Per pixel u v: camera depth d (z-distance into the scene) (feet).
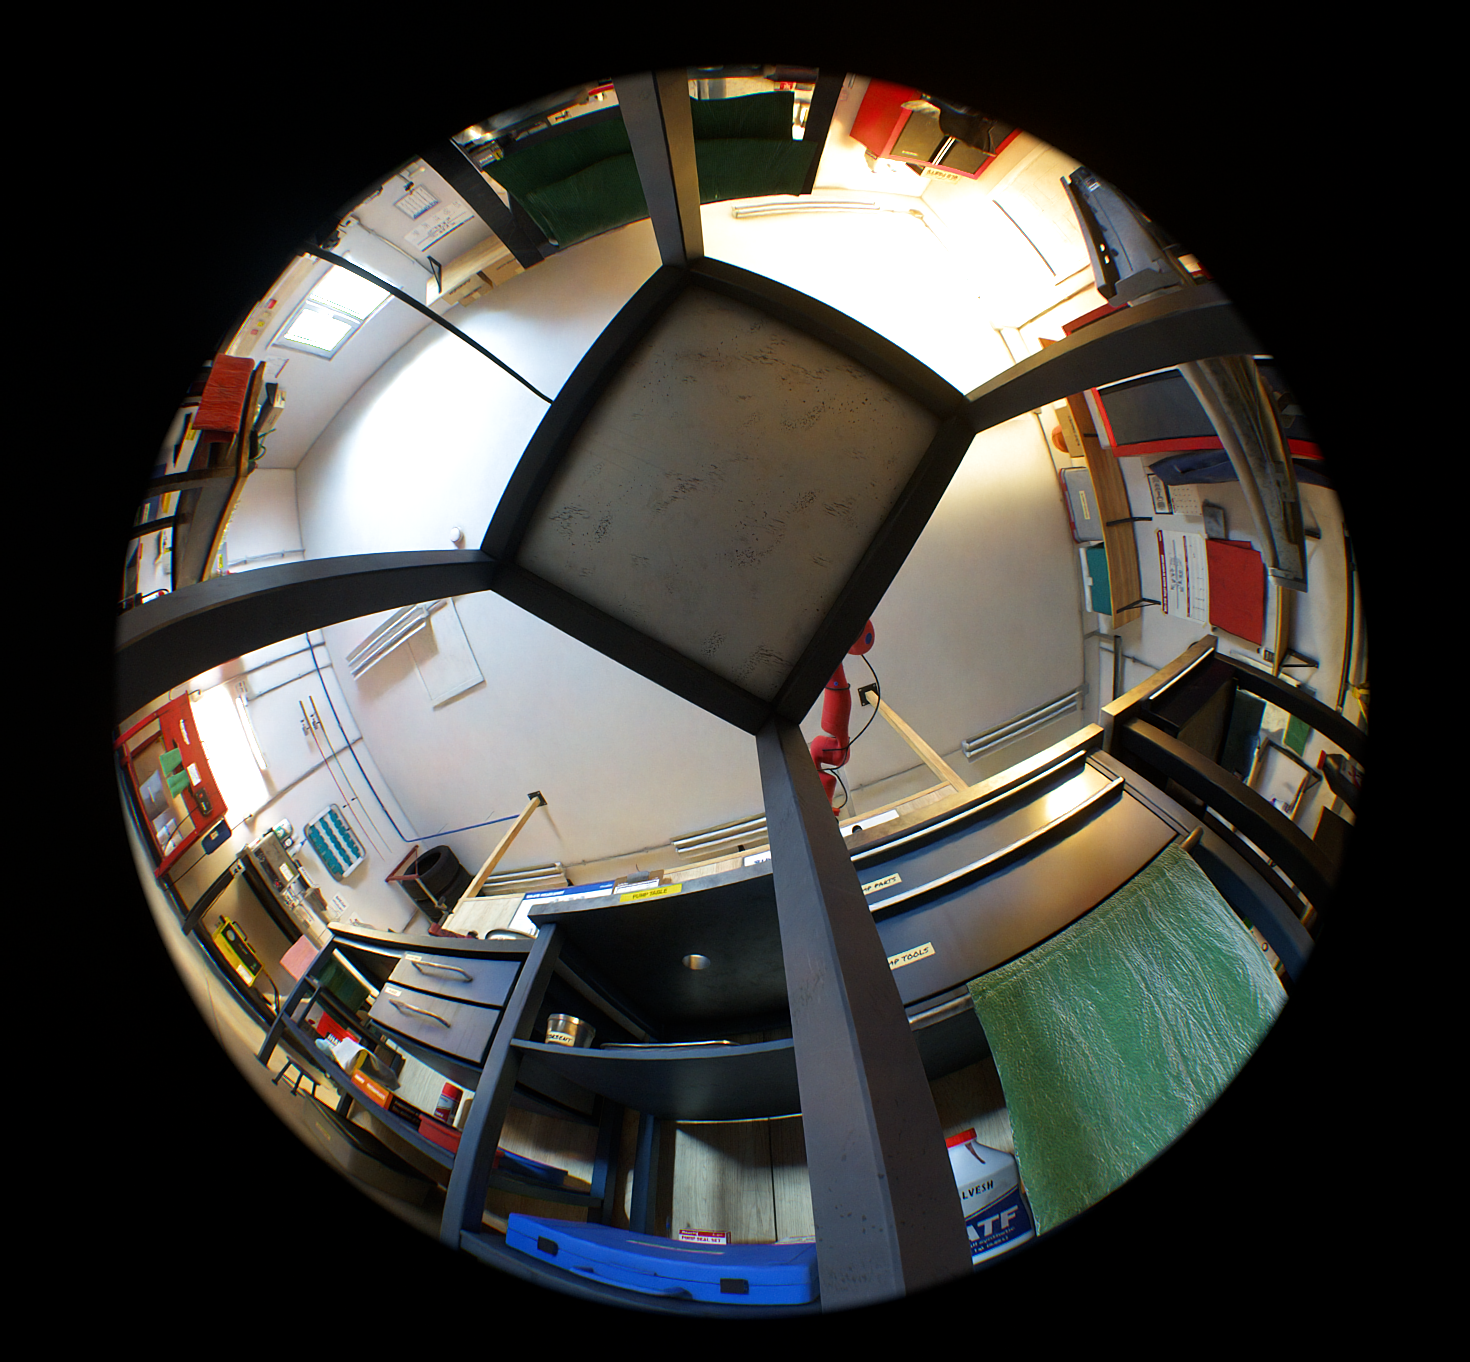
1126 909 0.679
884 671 7.972
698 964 2.184
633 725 8.240
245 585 0.196
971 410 0.745
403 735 8.256
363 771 7.911
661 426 0.903
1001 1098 1.104
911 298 5.140
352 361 3.673
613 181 0.410
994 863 1.421
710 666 1.123
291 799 4.998
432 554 0.686
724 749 8.454
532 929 4.238
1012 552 7.132
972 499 6.788
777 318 0.788
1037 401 0.537
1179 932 0.464
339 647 7.357
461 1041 1.281
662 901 1.919
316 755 6.298
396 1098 0.711
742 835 8.855
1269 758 2.109
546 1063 1.183
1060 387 0.443
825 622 1.048
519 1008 1.358
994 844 1.517
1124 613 5.815
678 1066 1.077
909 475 0.952
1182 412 1.887
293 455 4.608
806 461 0.944
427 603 7.180
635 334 0.751
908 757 8.645
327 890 5.135
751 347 0.825
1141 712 1.604
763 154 0.360
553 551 1.003
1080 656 7.928
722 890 1.893
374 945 2.263
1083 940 0.699
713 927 1.996
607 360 0.753
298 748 5.679
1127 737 1.593
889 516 0.966
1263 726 2.324
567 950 1.974
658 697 8.052
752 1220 0.712
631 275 4.936
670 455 0.932
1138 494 4.644
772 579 1.049
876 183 3.125
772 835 0.668
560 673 7.839
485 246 2.884
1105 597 6.126
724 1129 1.567
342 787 6.980
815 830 0.598
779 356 0.835
